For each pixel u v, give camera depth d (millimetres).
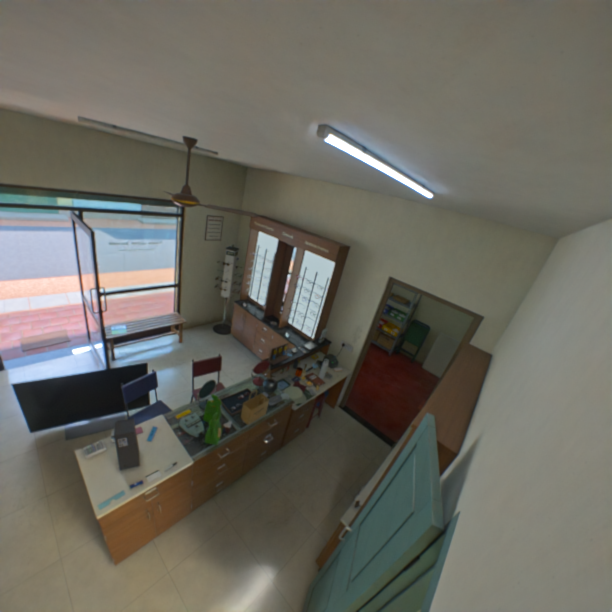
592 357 472
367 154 937
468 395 1635
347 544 1467
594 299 621
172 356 4264
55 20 413
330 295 3639
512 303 2365
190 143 1830
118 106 1125
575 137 394
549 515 331
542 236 2124
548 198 853
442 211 2628
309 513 2564
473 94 367
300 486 2807
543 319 1074
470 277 2571
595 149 411
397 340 5736
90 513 2114
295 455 3152
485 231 2407
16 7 388
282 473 2903
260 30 341
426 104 446
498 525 444
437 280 2795
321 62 394
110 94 914
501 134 475
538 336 998
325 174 2417
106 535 1586
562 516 306
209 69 518
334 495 2790
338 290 3697
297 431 3258
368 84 430
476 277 2534
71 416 2720
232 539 2214
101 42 475
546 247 2119
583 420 387
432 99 420
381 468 2250
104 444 1841
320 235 3725
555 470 381
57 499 2135
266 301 4418
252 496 2599
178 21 357
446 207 2398
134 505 1659
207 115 973
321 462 3138
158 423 2120
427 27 260
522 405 720
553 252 1969
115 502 1533
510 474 528
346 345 3766
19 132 2396
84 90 921
